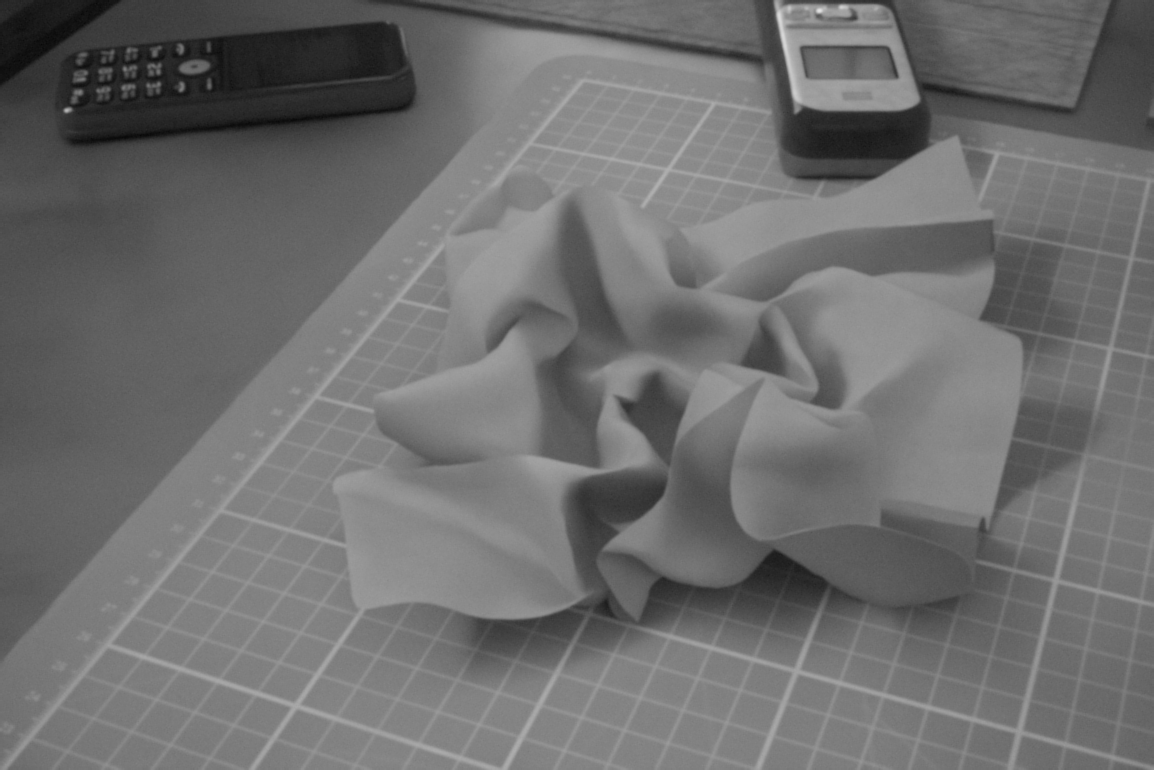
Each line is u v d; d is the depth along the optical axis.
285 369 0.470
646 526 0.366
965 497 0.418
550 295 0.428
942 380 0.423
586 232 0.439
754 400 0.358
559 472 0.383
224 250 0.525
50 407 0.462
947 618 0.388
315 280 0.510
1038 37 0.633
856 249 0.468
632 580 0.384
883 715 0.365
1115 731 0.360
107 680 0.376
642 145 0.569
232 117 0.586
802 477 0.364
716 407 0.392
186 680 0.376
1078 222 0.526
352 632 0.388
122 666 0.380
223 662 0.380
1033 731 0.360
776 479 0.363
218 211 0.544
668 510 0.366
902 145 0.540
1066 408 0.450
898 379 0.419
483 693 0.372
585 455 0.430
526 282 0.421
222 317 0.495
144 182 0.560
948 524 0.384
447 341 0.429
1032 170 0.553
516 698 0.371
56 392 0.467
